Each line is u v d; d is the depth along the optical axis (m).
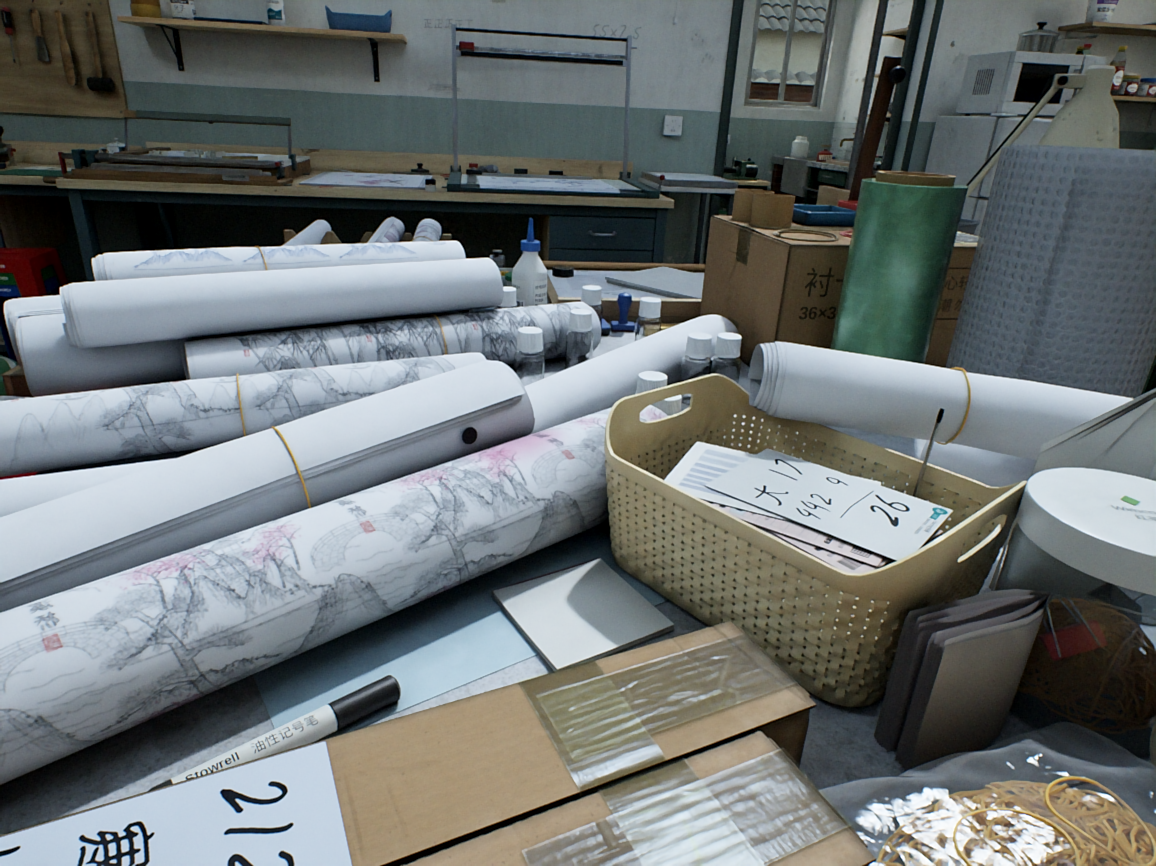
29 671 0.383
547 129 3.497
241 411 0.772
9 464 0.696
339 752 0.340
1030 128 3.239
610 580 0.595
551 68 3.396
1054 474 0.498
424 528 0.523
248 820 0.305
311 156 3.391
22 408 0.706
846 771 0.437
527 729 0.358
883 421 0.623
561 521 0.598
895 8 6.282
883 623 0.442
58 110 3.199
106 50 3.135
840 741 0.458
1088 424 0.543
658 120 3.546
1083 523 0.436
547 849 0.300
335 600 0.478
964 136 3.472
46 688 0.383
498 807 0.317
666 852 0.301
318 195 2.695
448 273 1.023
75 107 3.202
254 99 3.290
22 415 0.700
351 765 0.334
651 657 0.409
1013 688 0.449
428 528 0.525
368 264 1.092
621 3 3.329
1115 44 3.688
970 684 0.424
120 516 0.489
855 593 0.435
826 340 1.078
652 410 0.703
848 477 0.586
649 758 0.345
